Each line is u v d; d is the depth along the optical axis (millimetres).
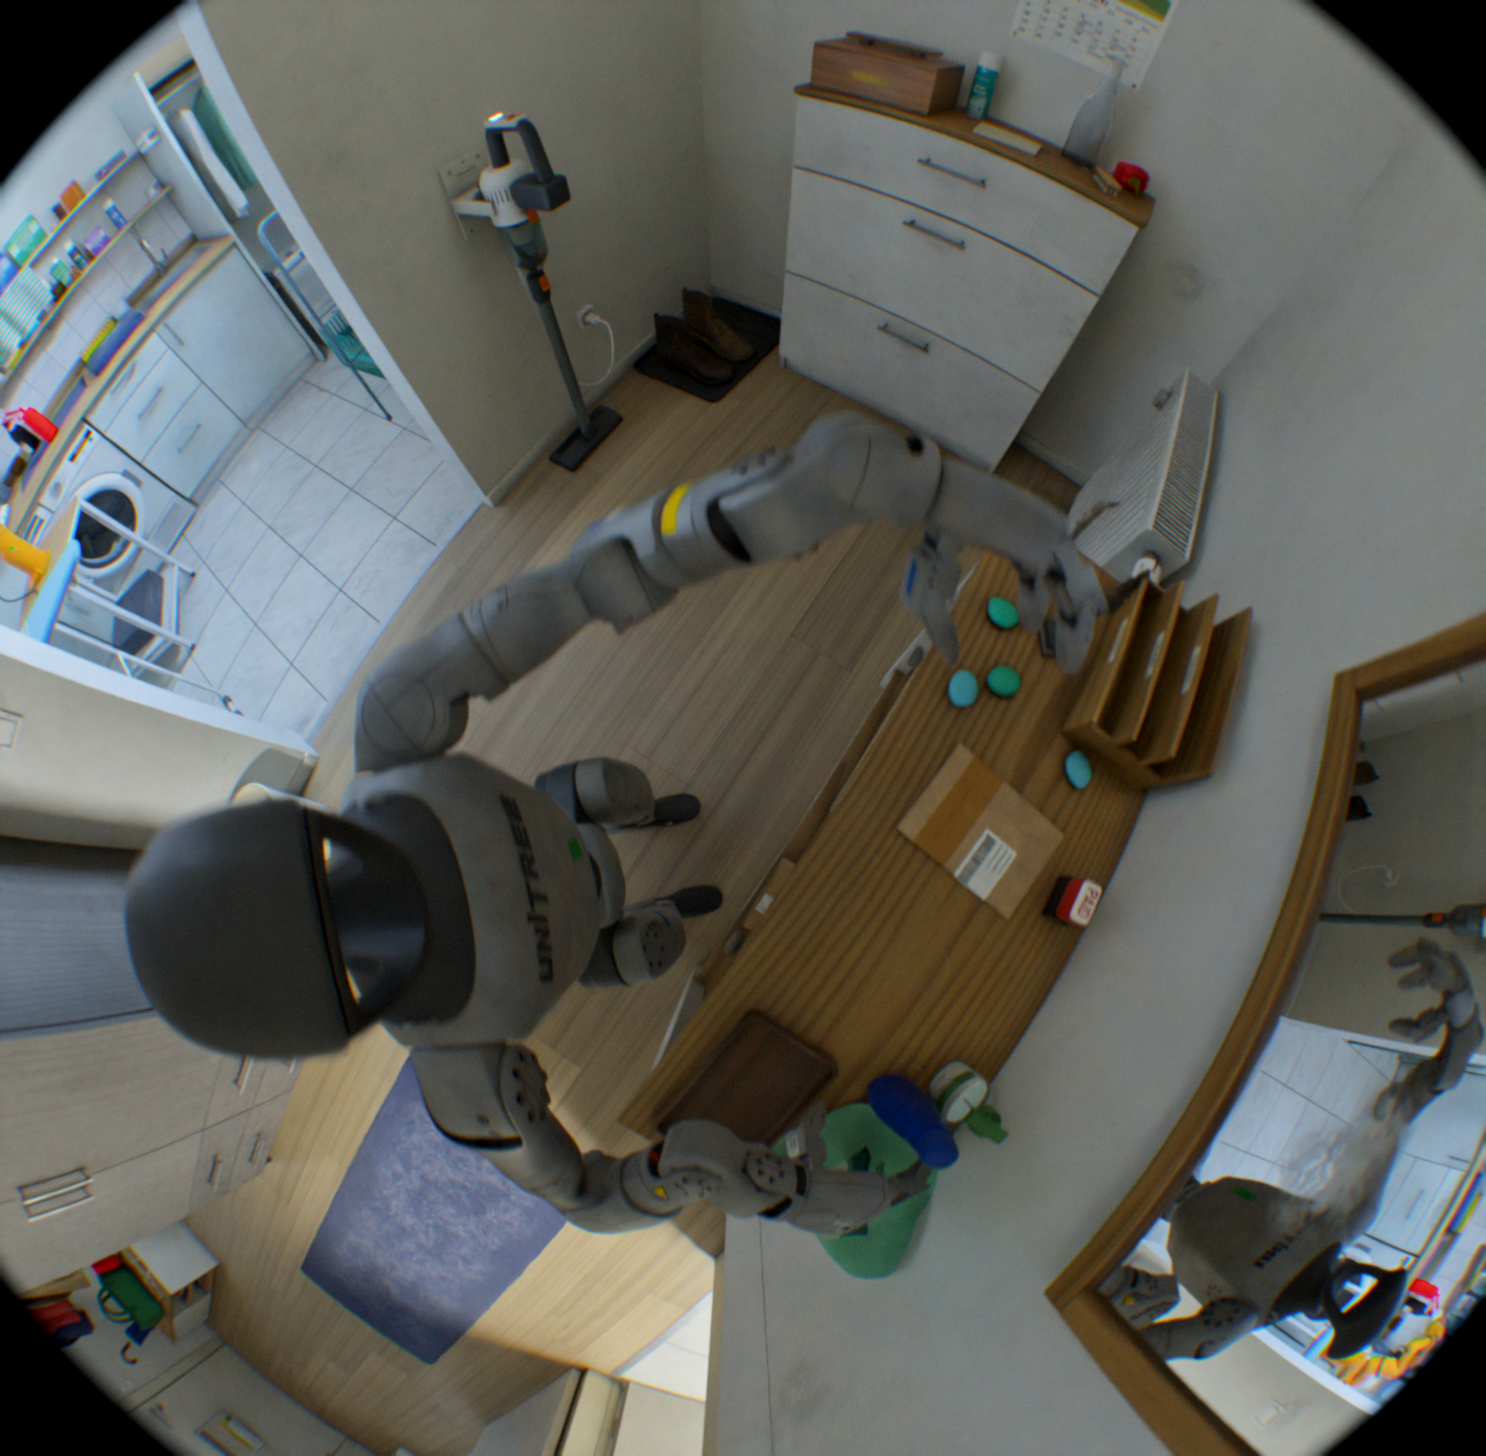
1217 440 867
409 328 919
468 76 480
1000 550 283
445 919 307
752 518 281
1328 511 440
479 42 412
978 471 277
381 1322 1022
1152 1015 413
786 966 601
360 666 1510
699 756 1471
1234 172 451
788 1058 574
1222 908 406
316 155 410
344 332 1653
